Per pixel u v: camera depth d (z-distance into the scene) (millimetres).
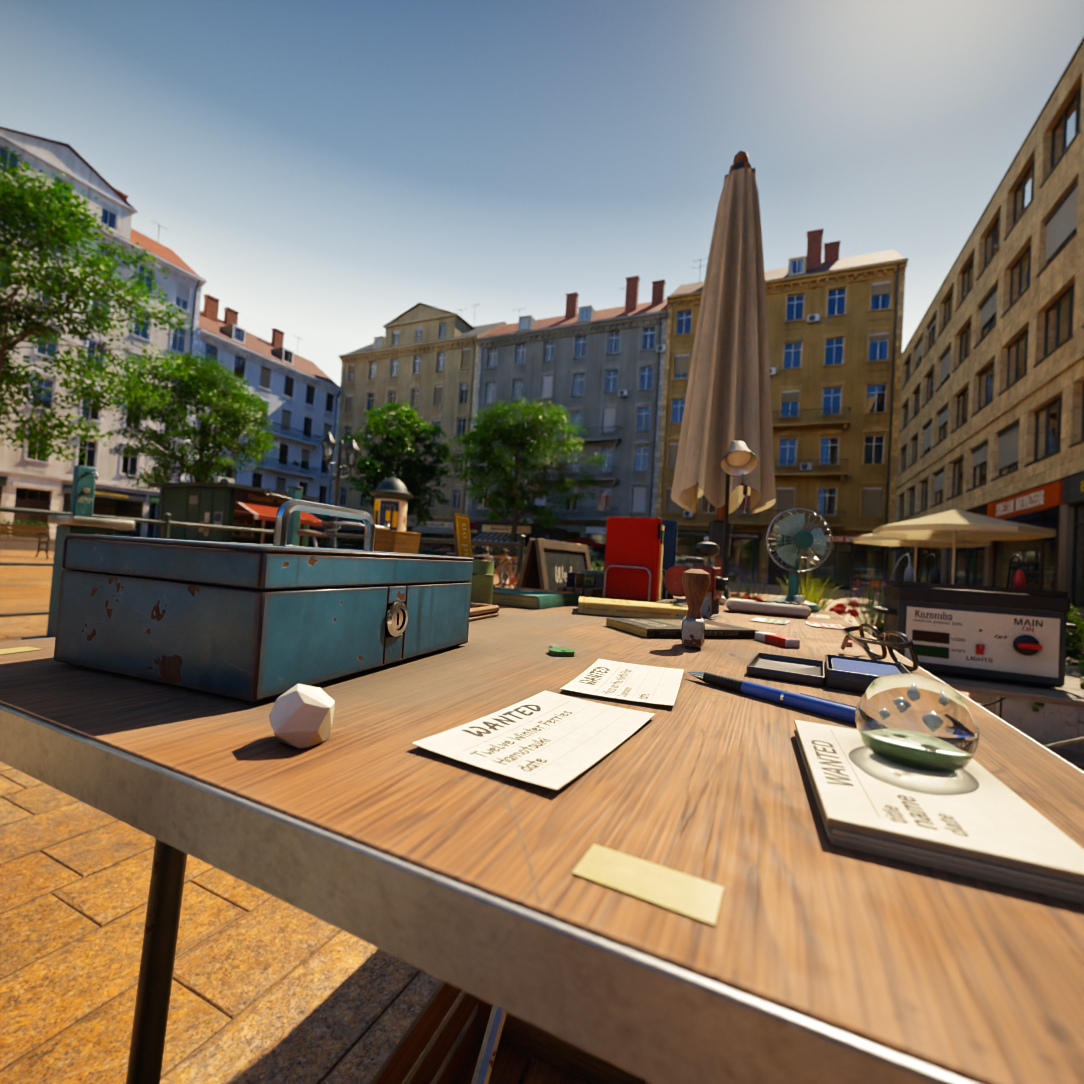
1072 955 129
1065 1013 111
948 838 167
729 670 473
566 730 272
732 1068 110
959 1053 100
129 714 258
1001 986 118
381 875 152
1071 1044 104
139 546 316
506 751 236
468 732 257
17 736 249
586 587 1286
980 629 1270
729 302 1936
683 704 344
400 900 149
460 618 495
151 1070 440
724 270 1922
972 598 1279
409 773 210
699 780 222
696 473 1905
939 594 1308
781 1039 106
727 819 189
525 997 131
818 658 576
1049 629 1216
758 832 181
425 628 437
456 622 488
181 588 302
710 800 203
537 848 162
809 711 345
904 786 208
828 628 923
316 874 163
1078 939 136
